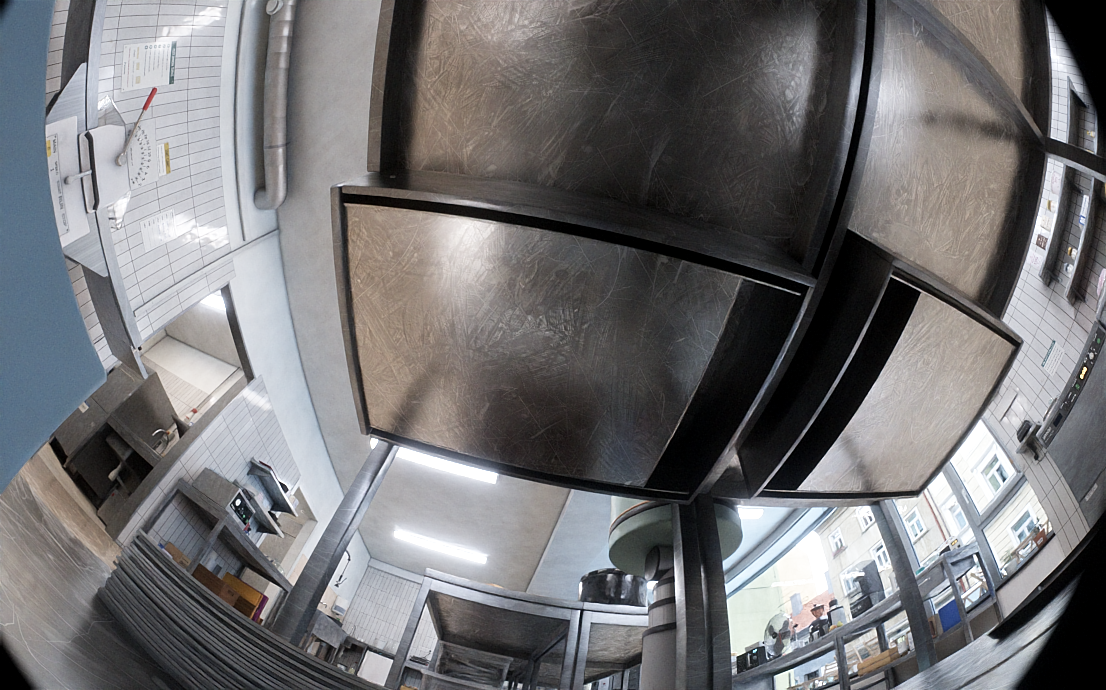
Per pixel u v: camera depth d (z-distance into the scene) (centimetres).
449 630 189.8
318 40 200.6
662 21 37.5
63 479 99.3
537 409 55.5
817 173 41.0
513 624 155.4
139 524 144.2
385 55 41.1
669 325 45.1
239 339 268.7
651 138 46.5
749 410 48.2
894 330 39.3
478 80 46.3
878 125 35.0
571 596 547.8
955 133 28.5
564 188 52.5
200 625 8.5
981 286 38.5
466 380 55.1
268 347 306.4
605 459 58.5
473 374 54.3
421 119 50.4
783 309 43.6
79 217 67.8
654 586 68.2
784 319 43.0
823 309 49.0
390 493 458.9
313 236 285.8
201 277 209.5
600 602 137.7
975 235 34.9
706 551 58.9
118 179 82.4
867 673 105.0
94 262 82.4
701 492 71.4
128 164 85.1
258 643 9.4
